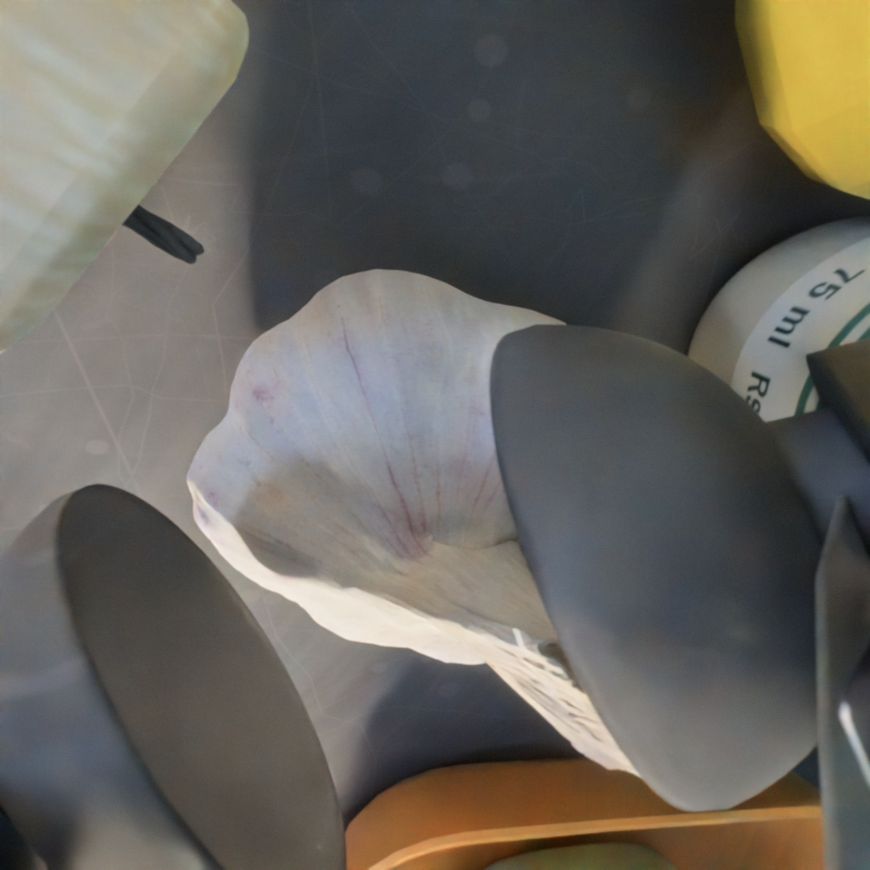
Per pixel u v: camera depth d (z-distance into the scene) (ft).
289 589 0.275
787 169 0.376
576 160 0.352
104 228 0.167
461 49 0.322
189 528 0.397
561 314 0.386
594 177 0.358
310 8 0.305
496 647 0.190
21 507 0.373
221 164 0.322
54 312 0.335
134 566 0.243
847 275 0.327
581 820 0.462
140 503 0.238
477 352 0.263
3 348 0.193
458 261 0.362
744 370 0.355
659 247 0.380
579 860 0.520
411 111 0.328
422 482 0.250
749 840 0.592
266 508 0.264
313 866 0.204
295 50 0.310
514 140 0.343
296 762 0.242
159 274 0.337
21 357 0.341
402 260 0.356
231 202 0.330
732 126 0.361
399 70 0.321
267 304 0.352
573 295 0.382
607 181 0.360
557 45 0.329
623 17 0.330
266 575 0.274
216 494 0.278
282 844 0.211
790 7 0.285
